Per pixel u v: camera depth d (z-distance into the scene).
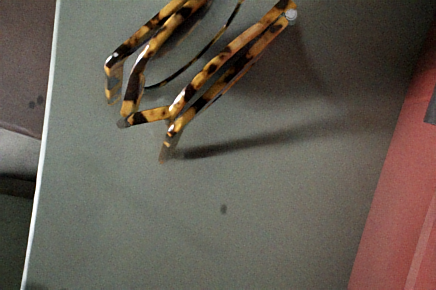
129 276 0.195
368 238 0.164
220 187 0.187
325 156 0.179
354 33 0.174
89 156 0.195
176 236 0.191
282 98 0.180
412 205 0.126
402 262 0.122
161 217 0.191
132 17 0.187
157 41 0.134
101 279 0.198
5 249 0.646
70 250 0.199
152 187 0.191
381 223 0.152
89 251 0.198
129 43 0.144
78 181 0.196
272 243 0.185
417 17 0.170
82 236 0.198
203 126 0.186
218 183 0.187
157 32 0.133
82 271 0.199
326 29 0.176
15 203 0.869
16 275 0.570
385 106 0.174
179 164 0.189
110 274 0.197
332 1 0.175
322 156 0.179
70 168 0.196
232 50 0.131
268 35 0.136
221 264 0.189
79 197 0.197
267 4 0.178
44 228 0.200
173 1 0.140
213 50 0.183
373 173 0.177
